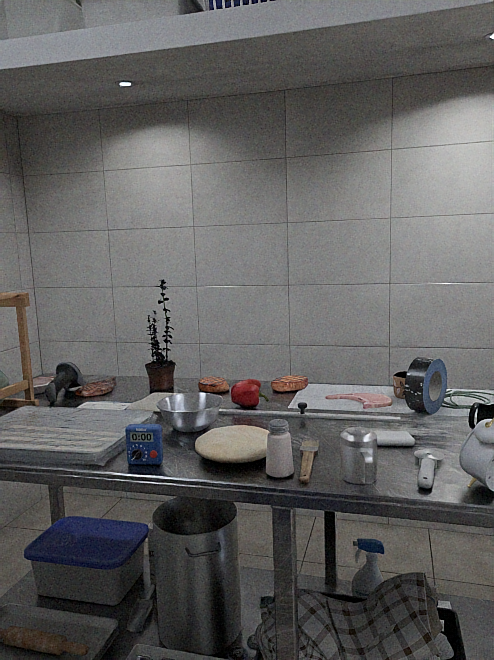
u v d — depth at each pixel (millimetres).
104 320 2812
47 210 2795
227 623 1582
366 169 2363
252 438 1177
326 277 2482
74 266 2807
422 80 2253
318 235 2461
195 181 2569
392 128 2311
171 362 1793
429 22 1747
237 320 2625
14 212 2741
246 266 2571
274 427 1074
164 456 1217
